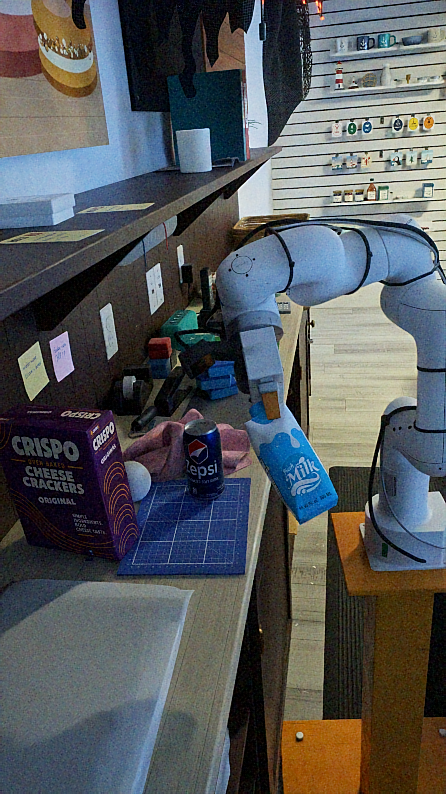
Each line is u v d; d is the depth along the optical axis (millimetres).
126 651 690
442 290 783
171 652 686
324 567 2152
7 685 660
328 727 1568
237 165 1620
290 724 1584
